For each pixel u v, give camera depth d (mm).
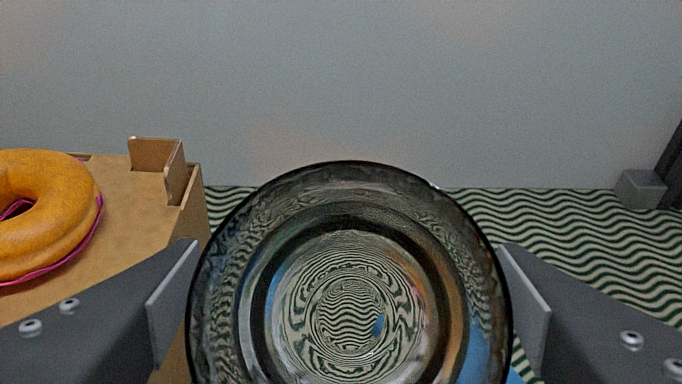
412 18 510
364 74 548
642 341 86
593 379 83
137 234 344
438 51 534
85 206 319
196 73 538
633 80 567
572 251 584
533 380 462
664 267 573
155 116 569
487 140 611
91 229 331
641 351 86
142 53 521
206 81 544
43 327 92
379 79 552
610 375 80
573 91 573
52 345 86
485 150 621
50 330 91
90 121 569
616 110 592
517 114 589
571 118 596
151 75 537
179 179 379
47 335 89
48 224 299
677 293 545
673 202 648
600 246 592
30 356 83
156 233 346
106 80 538
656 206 641
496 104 579
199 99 558
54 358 83
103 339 88
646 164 647
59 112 560
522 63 548
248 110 570
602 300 103
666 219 633
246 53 526
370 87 558
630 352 86
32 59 520
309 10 500
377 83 555
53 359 82
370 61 538
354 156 617
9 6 485
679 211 645
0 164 333
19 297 302
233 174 627
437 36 524
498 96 573
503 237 595
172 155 368
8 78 532
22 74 530
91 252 330
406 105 575
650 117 600
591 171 650
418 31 519
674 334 91
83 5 487
